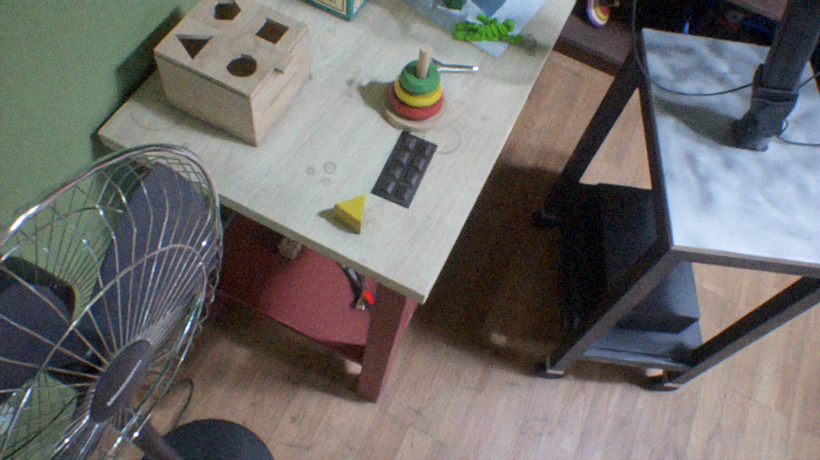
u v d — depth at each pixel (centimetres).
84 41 92.2
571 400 166.5
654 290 147.8
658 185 113.2
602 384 169.5
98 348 58.6
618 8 225.1
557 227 168.6
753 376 175.8
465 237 185.7
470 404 162.8
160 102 105.1
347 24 118.3
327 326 147.1
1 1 76.5
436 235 99.4
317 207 99.3
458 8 122.8
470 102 112.9
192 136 102.7
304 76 108.5
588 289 157.4
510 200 193.6
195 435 149.5
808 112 122.5
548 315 177.1
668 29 223.1
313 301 149.6
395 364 165.4
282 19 100.8
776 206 110.9
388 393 161.7
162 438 98.5
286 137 104.8
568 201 169.1
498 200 193.1
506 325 174.2
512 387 166.2
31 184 94.9
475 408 162.5
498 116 112.2
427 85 102.8
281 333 165.7
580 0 224.8
